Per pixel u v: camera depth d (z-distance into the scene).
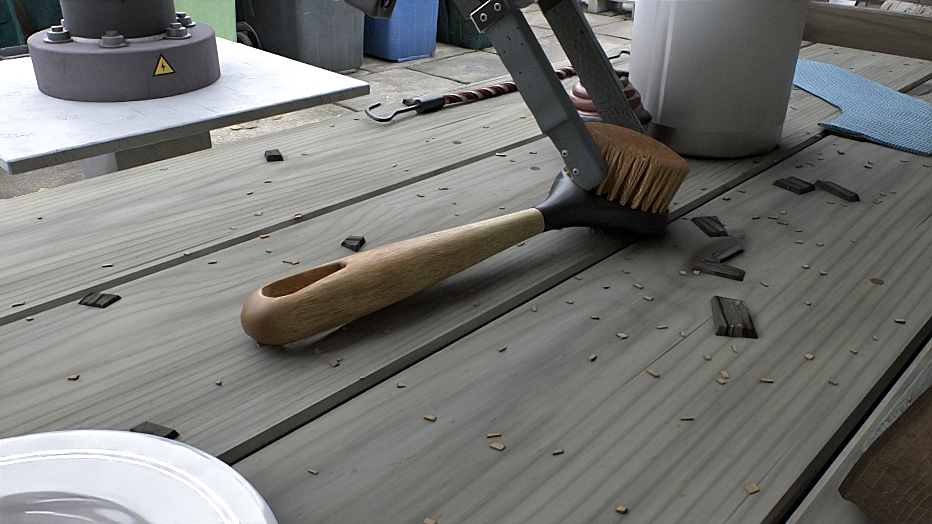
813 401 0.304
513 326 0.350
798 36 0.531
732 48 0.514
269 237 0.427
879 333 0.350
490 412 0.295
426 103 0.638
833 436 0.286
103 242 0.418
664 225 0.430
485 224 0.387
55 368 0.315
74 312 0.353
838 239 0.438
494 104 0.669
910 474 0.230
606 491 0.259
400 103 0.667
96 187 0.486
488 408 0.297
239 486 0.234
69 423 0.285
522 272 0.396
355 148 0.561
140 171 0.512
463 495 0.256
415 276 0.354
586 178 0.403
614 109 0.464
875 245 0.432
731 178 0.521
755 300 0.375
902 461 0.231
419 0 4.405
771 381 0.315
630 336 0.344
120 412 0.291
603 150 0.408
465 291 0.377
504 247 0.391
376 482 0.260
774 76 0.530
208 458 0.245
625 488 0.260
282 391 0.304
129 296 0.367
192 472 0.241
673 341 0.341
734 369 0.323
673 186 0.418
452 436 0.282
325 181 0.503
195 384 0.307
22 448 0.249
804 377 0.319
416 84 4.062
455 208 0.467
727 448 0.279
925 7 1.231
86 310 0.355
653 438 0.283
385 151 0.556
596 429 0.287
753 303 0.372
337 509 0.249
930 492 0.228
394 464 0.268
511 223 0.392
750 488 0.260
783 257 0.417
